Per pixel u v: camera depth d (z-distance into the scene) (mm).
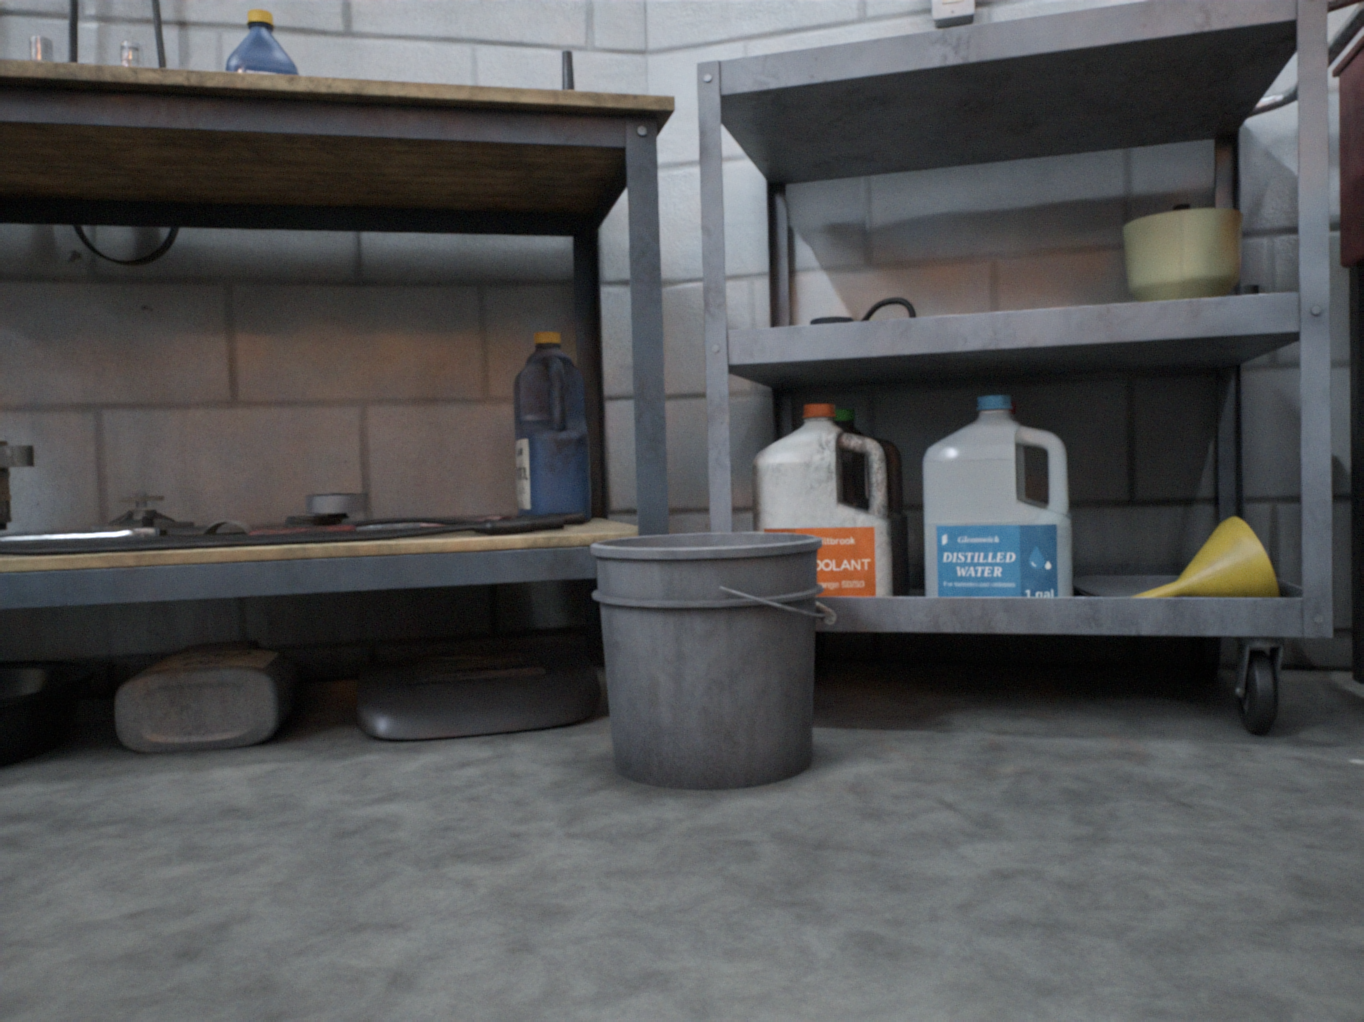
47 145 1379
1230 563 1323
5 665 1545
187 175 1529
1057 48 1253
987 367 1518
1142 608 1253
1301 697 1459
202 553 1233
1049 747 1242
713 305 1378
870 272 1793
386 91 1238
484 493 1843
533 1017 656
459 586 1837
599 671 1811
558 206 1767
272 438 1761
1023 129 1542
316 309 1771
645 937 765
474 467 1838
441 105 1275
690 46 1865
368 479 1801
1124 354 1390
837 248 1806
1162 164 1662
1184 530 1675
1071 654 1729
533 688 1432
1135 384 1686
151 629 1726
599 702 1457
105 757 1328
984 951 727
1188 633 1240
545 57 1847
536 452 1607
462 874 898
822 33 1799
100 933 800
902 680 1657
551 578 1323
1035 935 749
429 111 1274
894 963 713
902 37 1301
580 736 1362
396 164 1507
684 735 1113
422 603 1824
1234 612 1226
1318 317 1187
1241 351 1397
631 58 1882
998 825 979
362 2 1775
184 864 941
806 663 1166
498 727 1382
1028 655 1748
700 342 1880
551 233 1805
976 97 1402
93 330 1694
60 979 726
